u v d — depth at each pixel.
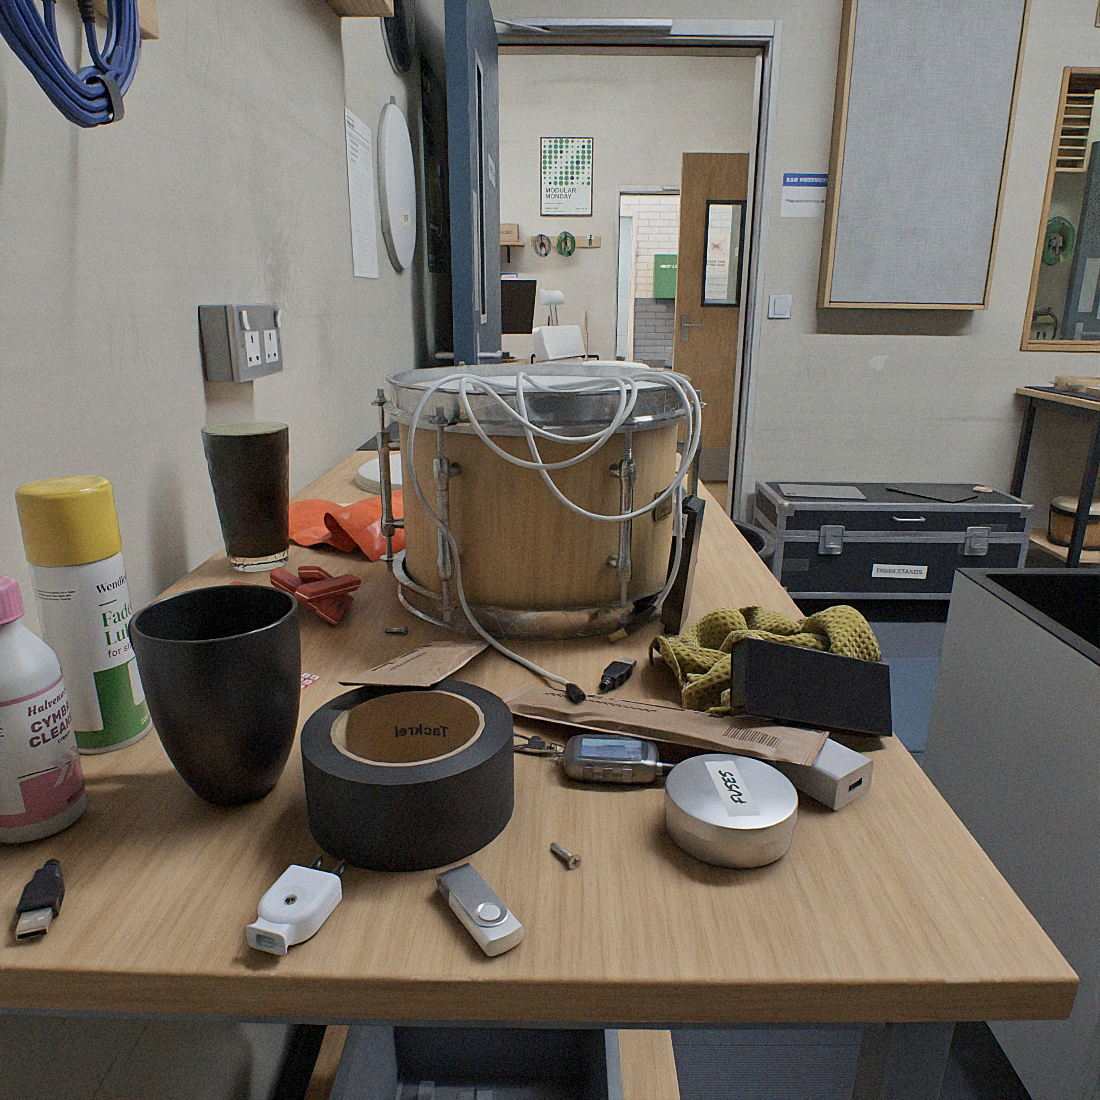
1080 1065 0.955
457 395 0.612
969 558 2.897
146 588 0.768
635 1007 0.330
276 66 1.097
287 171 1.150
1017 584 1.259
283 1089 1.123
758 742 0.451
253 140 1.020
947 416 3.171
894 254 2.904
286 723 0.431
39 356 0.603
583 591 0.658
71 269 0.641
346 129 1.457
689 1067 1.260
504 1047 1.023
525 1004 0.330
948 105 2.754
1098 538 2.917
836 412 3.170
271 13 1.073
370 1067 0.894
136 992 0.331
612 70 6.512
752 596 0.755
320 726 0.423
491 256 2.607
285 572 0.707
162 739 0.416
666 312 8.955
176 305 0.822
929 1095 0.384
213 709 0.398
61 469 0.633
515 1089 1.008
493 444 0.584
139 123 0.741
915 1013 0.330
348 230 1.488
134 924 0.352
